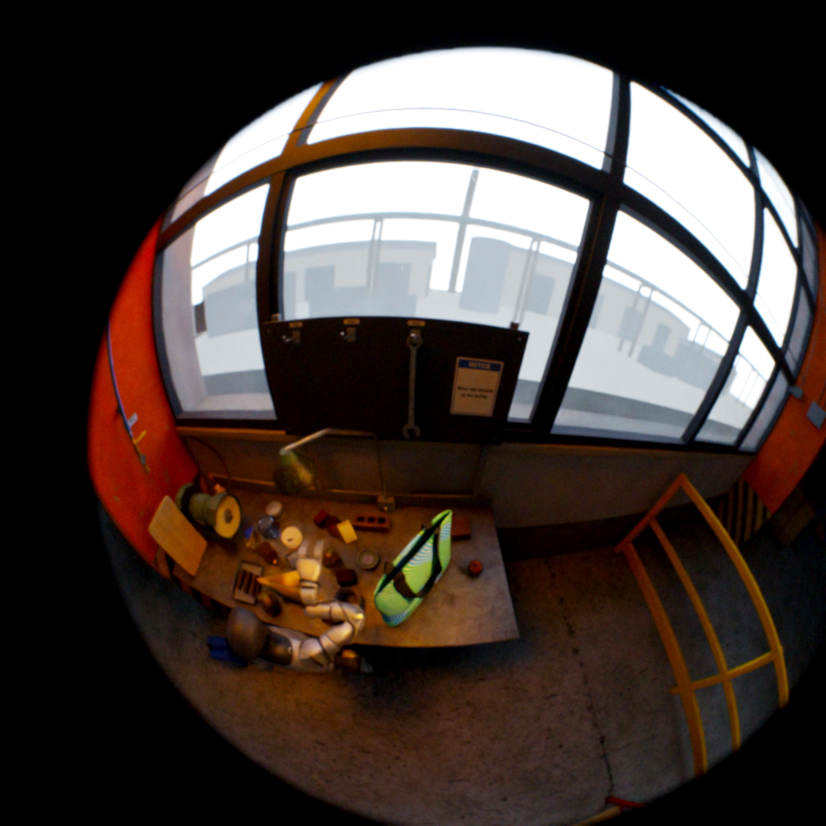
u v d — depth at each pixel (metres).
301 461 0.544
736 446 1.609
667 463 1.440
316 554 0.612
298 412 0.726
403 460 1.053
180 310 0.412
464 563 0.978
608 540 2.067
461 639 0.707
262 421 0.771
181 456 0.649
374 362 0.683
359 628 0.515
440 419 0.856
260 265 0.414
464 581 0.909
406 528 1.061
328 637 0.440
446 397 0.806
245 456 0.866
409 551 0.660
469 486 1.226
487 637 0.728
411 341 0.663
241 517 0.746
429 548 0.693
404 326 0.633
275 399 0.670
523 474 1.232
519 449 1.071
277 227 0.361
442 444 0.988
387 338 0.645
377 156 0.306
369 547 0.936
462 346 0.704
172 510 0.383
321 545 0.656
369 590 0.782
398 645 0.637
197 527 0.608
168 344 0.405
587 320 0.764
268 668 0.333
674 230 0.507
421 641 0.671
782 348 0.939
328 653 0.405
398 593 0.597
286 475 0.503
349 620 0.504
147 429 0.340
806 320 0.752
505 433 1.029
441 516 0.770
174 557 0.323
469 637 0.718
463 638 0.711
